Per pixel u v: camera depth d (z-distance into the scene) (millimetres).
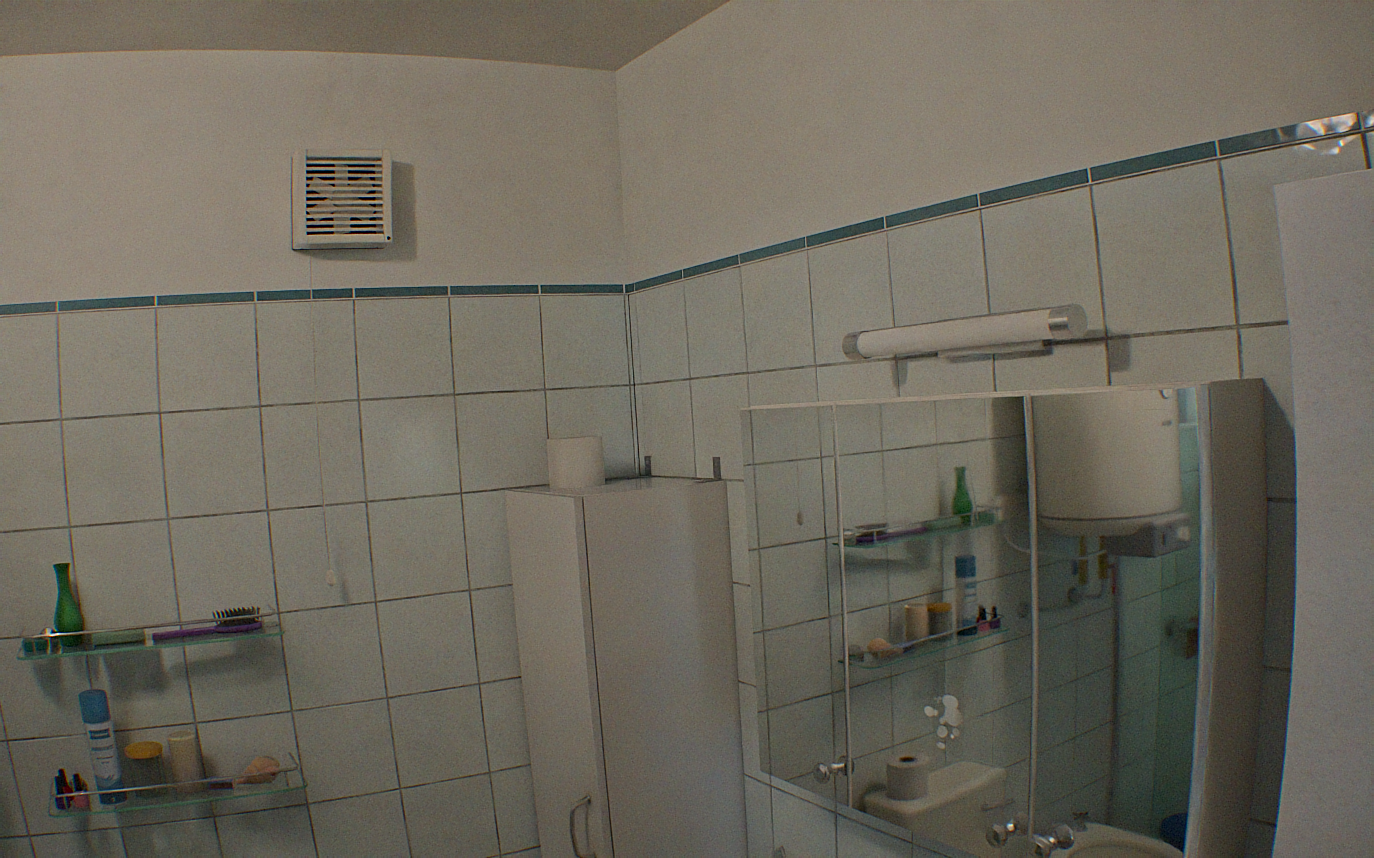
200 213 1818
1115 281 1224
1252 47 1004
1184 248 1129
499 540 2130
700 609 1975
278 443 1898
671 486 1948
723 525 2005
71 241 1683
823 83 1678
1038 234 1326
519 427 2158
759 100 1835
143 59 1744
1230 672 1009
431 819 2028
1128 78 1166
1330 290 820
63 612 1595
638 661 1904
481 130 2120
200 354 1820
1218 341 1099
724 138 1939
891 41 1529
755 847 2000
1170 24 1098
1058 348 1314
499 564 2129
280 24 1754
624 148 2271
